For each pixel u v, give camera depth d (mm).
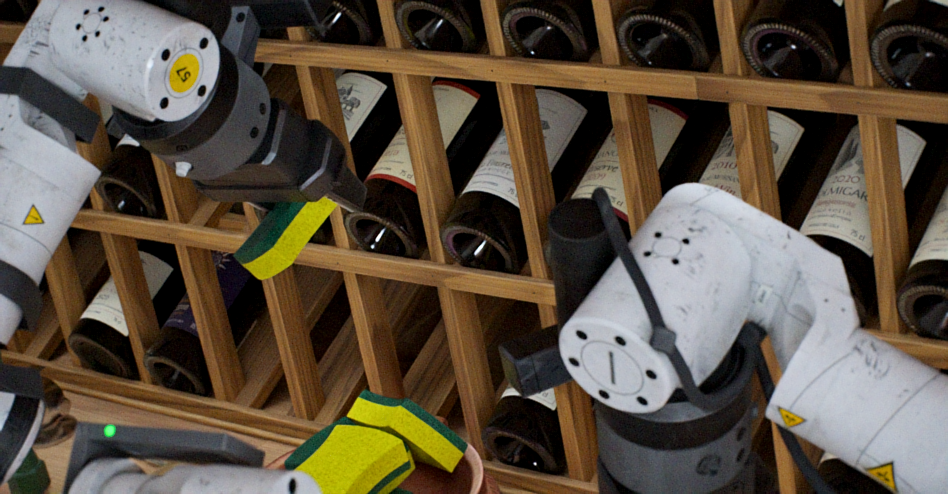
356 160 1833
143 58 1277
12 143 1298
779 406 1058
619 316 1044
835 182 1539
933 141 1559
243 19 1438
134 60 1281
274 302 1898
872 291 1498
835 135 1666
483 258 1723
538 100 1741
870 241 1502
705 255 1078
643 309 1048
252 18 1444
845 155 1556
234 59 1390
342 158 1467
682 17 1465
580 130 1734
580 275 1106
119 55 1289
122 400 2088
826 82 1431
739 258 1092
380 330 1852
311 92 1744
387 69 1664
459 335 1770
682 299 1060
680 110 1676
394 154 1771
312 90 1742
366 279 1828
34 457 1946
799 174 1608
